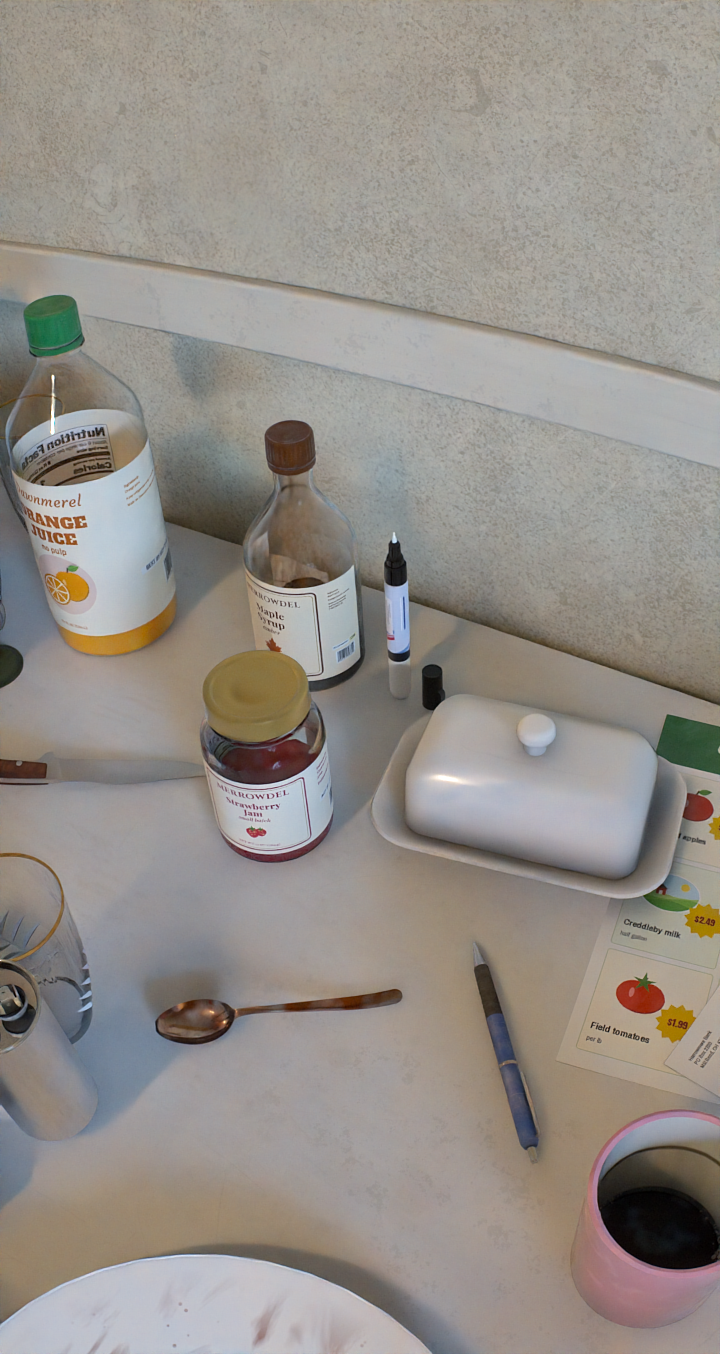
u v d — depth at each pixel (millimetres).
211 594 918
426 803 704
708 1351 481
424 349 754
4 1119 596
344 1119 594
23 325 963
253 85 701
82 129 793
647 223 632
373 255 744
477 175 667
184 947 680
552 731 683
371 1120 593
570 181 639
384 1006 645
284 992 654
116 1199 561
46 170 836
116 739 808
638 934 669
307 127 703
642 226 634
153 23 703
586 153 622
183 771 779
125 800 766
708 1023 620
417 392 798
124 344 915
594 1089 598
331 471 888
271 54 679
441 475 834
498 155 652
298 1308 500
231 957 673
